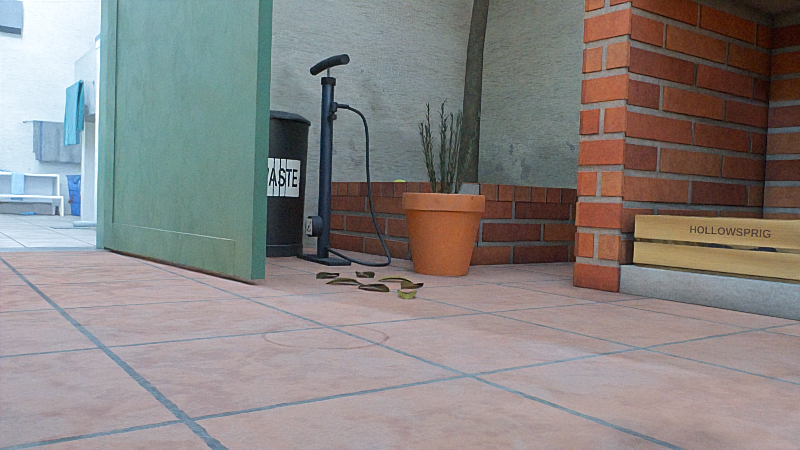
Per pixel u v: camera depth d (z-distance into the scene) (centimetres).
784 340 99.3
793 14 175.8
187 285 135.5
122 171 194.2
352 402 61.9
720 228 130.8
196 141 158.4
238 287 135.2
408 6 266.6
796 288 118.0
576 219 156.0
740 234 127.9
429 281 156.5
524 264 209.0
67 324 92.7
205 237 154.0
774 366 82.3
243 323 97.8
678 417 60.8
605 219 149.6
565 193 220.6
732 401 66.5
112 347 80.1
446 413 59.6
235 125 144.3
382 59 260.9
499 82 278.0
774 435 56.8
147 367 71.6
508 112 273.6
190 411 57.7
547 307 123.2
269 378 69.0
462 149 245.7
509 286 152.3
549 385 70.1
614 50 148.0
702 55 162.0
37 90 464.0
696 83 161.6
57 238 248.4
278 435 52.7
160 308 107.9
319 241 193.7
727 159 170.5
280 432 53.4
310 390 65.2
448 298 130.2
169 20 170.1
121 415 56.1
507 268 194.3
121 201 194.7
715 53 165.1
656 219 141.3
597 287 151.2
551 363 79.8
